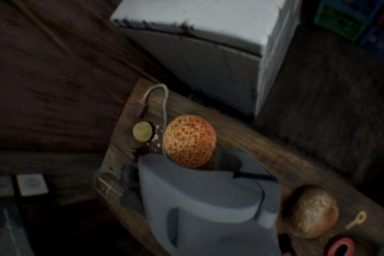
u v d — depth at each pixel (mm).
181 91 1281
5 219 122
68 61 487
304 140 884
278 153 265
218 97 927
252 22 250
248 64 347
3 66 275
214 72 534
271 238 66
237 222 75
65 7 364
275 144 269
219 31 279
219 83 635
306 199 199
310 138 869
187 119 290
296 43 956
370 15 451
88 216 369
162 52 590
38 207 260
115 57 560
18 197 235
